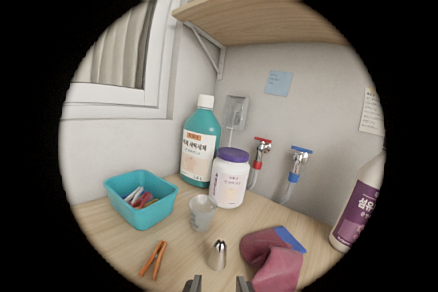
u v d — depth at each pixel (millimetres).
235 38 453
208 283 195
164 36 404
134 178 373
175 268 210
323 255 257
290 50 417
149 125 405
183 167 476
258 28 370
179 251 242
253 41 454
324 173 409
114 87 340
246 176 374
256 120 512
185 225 306
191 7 309
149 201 356
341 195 385
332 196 400
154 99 443
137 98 399
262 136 507
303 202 452
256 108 507
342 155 376
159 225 292
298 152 405
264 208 407
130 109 382
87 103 304
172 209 329
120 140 348
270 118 483
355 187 256
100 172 323
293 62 418
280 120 466
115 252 207
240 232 309
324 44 360
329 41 340
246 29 386
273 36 397
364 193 233
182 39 411
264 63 469
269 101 478
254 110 512
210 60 533
